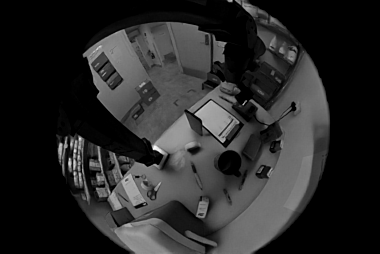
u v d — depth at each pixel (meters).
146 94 1.491
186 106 1.539
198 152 0.328
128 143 0.119
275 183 0.154
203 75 1.706
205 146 0.334
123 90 1.201
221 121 0.363
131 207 0.219
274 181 0.169
